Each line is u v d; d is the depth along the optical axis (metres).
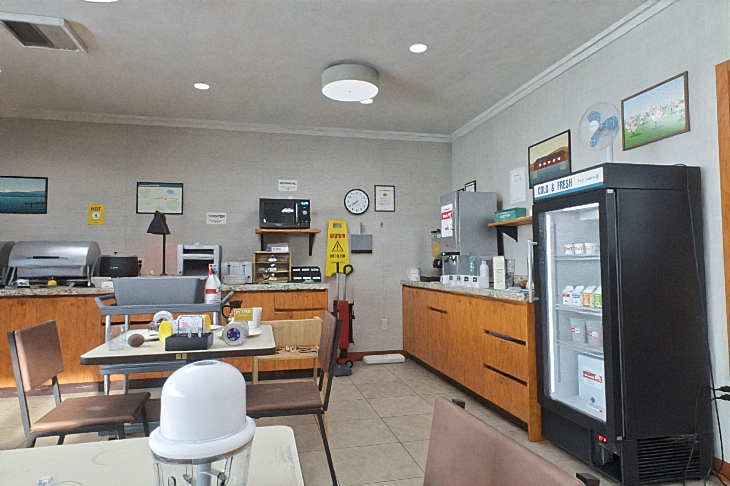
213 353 1.868
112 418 1.946
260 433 0.953
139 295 2.716
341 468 2.443
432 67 3.576
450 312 3.945
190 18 2.846
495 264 3.276
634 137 2.829
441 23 2.923
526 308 2.826
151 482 0.746
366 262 5.195
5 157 4.442
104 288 3.943
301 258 5.032
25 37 3.074
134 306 2.653
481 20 2.892
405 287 5.153
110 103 4.333
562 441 2.595
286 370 4.342
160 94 4.108
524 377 2.849
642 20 2.768
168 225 4.740
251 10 2.758
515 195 4.125
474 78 3.797
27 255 4.015
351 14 2.809
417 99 4.272
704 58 2.404
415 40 3.141
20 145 4.475
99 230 4.593
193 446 0.614
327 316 2.374
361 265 5.181
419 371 4.596
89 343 3.916
